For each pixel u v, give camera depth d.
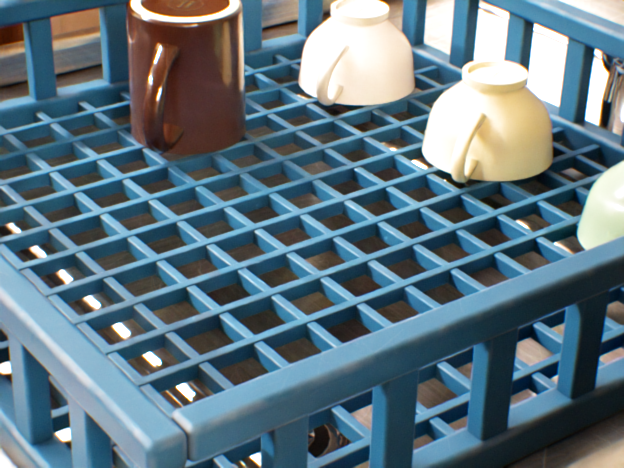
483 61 0.932
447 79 1.073
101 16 0.998
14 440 0.648
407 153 0.945
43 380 0.627
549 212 0.875
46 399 0.632
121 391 0.547
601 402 0.693
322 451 0.938
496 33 1.192
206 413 0.535
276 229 0.851
